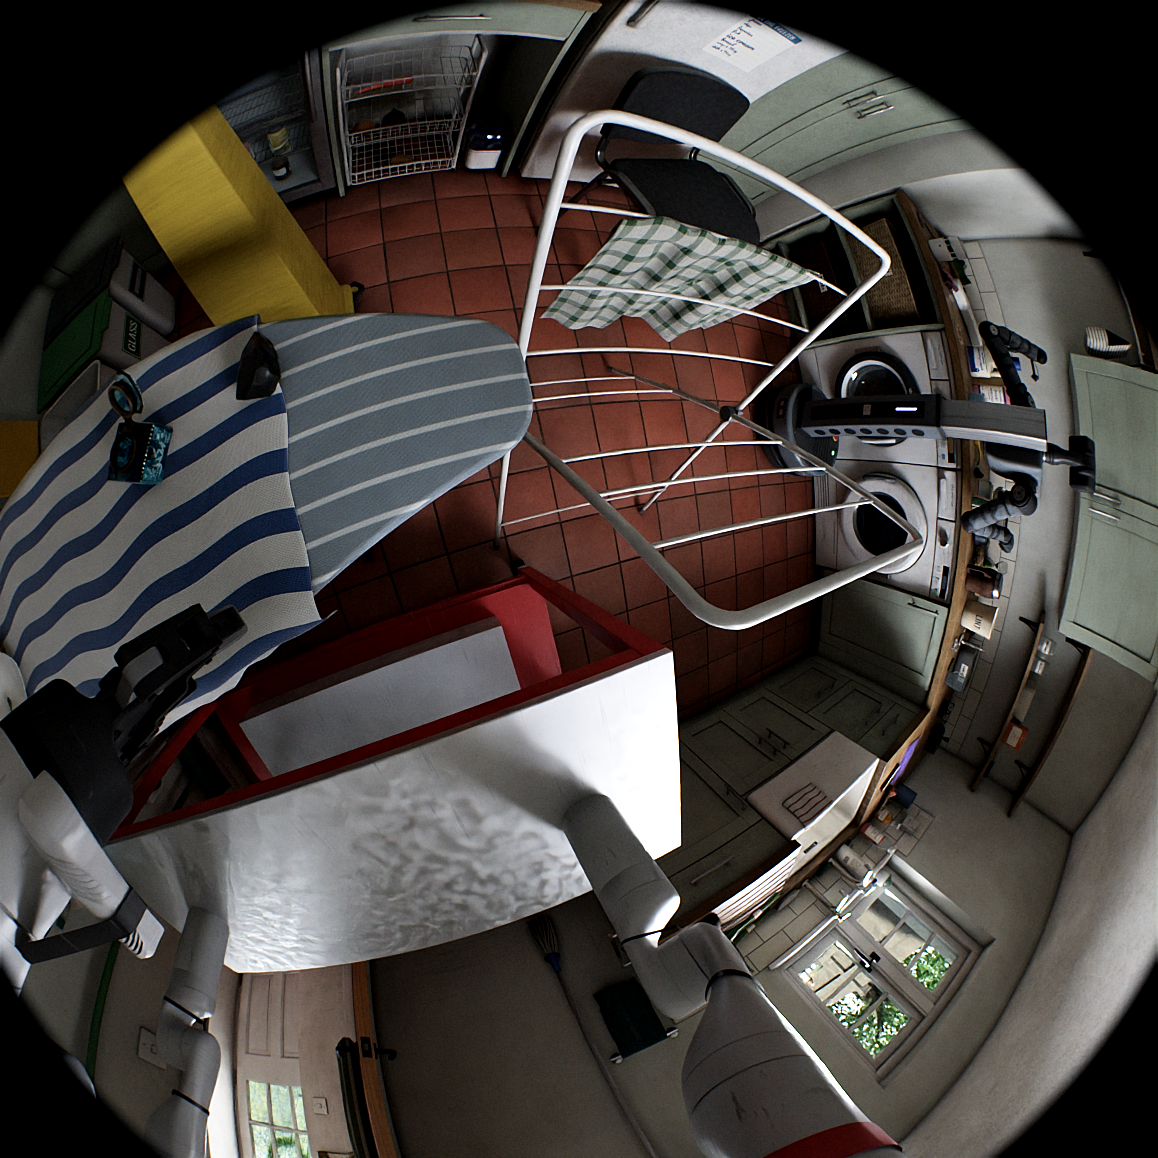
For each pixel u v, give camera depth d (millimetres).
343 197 423
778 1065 97
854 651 1675
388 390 249
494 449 307
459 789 440
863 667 1641
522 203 672
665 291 403
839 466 1399
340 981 1118
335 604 1037
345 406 239
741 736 1545
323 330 198
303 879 396
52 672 130
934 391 760
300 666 863
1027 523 798
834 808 1425
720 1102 88
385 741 423
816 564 1789
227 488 216
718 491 1420
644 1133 505
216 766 915
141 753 553
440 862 474
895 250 483
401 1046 858
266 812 344
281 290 302
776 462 1381
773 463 1415
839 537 1574
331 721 857
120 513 157
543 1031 961
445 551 1124
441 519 1082
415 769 407
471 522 1122
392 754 393
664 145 411
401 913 487
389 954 520
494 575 1214
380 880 447
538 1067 811
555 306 436
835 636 1780
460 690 973
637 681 483
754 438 1388
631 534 363
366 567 1041
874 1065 472
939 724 1438
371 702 886
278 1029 861
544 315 464
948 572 1041
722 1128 68
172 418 157
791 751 1377
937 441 863
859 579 1515
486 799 462
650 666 482
